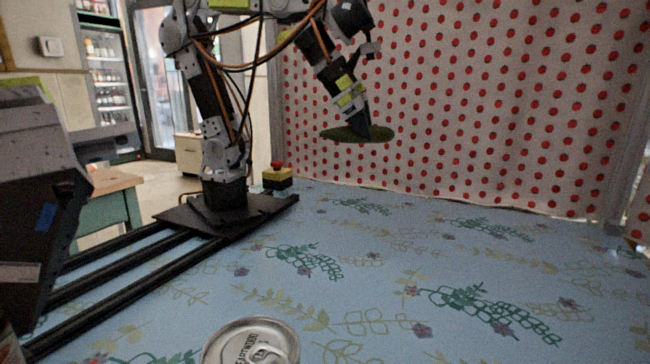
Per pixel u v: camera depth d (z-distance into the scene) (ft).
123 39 14.335
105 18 13.575
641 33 2.079
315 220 2.473
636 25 2.069
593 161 2.357
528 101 2.495
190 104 13.944
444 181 2.915
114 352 1.264
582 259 1.950
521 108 2.518
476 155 2.736
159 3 13.109
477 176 2.767
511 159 2.655
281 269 1.827
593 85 2.237
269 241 2.145
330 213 2.606
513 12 2.338
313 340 1.328
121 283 1.692
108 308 1.432
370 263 1.893
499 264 1.891
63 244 0.497
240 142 2.253
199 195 2.644
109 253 1.968
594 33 2.171
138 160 16.004
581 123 2.325
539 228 2.361
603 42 2.155
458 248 2.070
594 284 1.709
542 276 1.777
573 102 2.330
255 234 2.242
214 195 2.267
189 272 1.793
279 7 1.758
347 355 1.256
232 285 1.682
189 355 1.252
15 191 0.436
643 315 1.483
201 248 1.937
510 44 2.397
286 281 1.718
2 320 0.445
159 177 13.230
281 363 0.774
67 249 0.520
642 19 2.055
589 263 1.908
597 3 2.127
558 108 2.400
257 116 9.436
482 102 2.608
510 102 2.507
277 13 1.785
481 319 1.452
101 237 5.966
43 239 0.456
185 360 1.229
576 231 2.317
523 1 2.295
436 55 2.622
